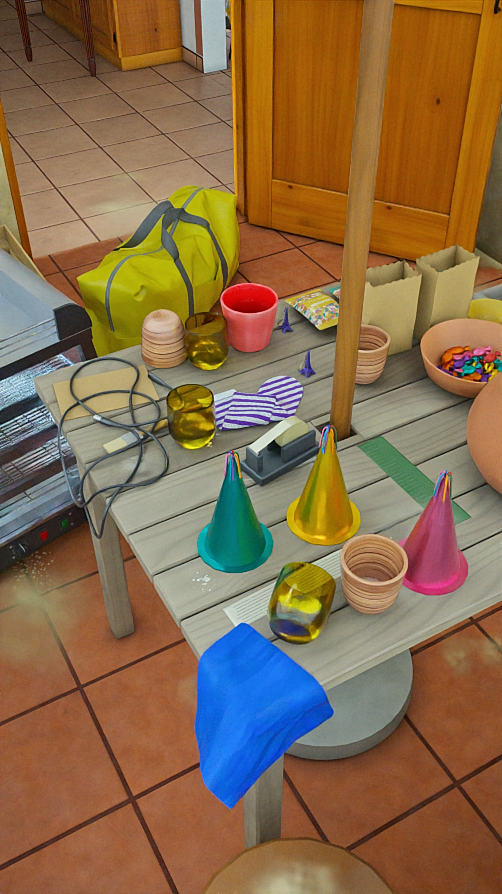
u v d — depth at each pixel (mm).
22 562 2169
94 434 1421
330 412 1407
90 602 2069
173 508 1290
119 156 4066
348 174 3189
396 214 3185
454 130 2908
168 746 1784
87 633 2001
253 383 1521
